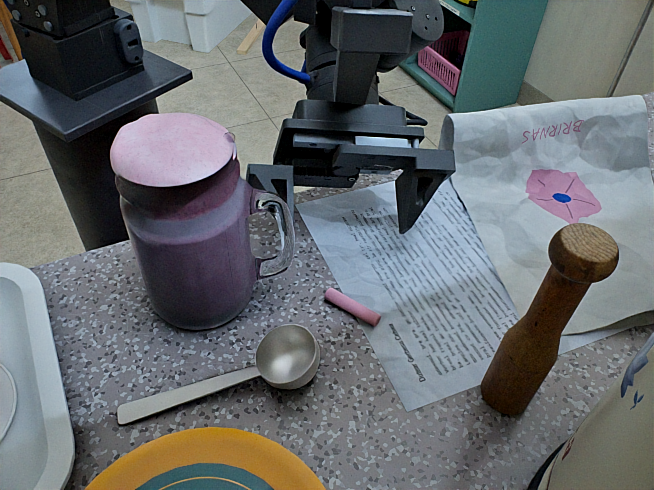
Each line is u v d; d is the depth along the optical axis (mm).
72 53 565
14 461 307
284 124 377
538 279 411
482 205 468
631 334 386
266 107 2170
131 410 330
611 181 498
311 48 424
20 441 315
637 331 388
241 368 357
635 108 490
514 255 435
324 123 382
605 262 239
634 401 191
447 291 408
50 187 1784
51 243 1604
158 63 658
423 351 370
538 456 321
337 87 380
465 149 482
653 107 608
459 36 2325
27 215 1686
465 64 1984
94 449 316
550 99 2085
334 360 363
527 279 411
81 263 418
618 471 193
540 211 466
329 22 417
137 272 413
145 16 2449
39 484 278
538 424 335
